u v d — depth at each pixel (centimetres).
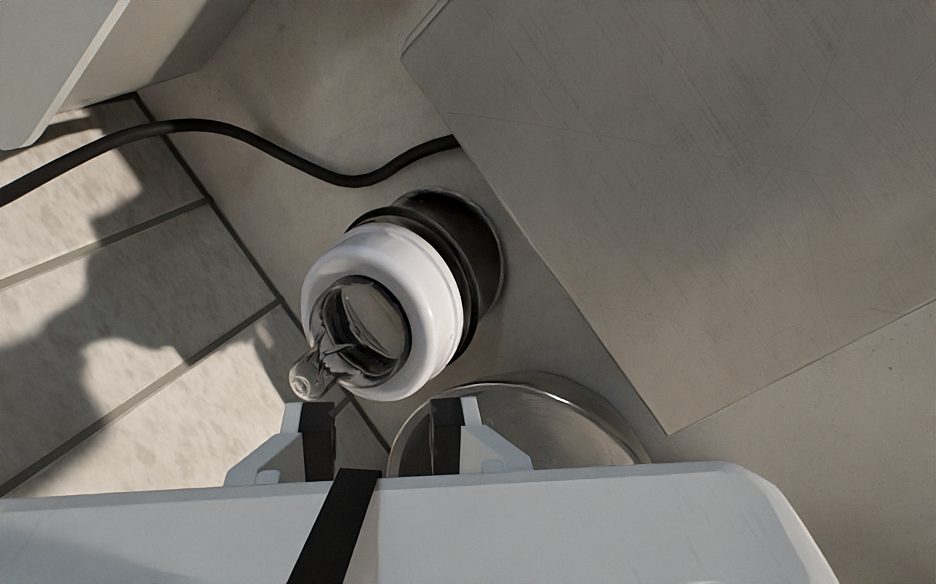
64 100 27.4
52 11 23.6
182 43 30.7
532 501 15.4
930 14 19.0
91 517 14.3
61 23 23.6
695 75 21.8
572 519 15.0
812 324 23.3
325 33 32.2
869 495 30.5
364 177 33.3
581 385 32.9
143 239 34.0
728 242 23.4
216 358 34.2
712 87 21.8
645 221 24.2
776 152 21.8
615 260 25.1
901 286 21.8
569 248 25.6
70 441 27.3
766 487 16.3
